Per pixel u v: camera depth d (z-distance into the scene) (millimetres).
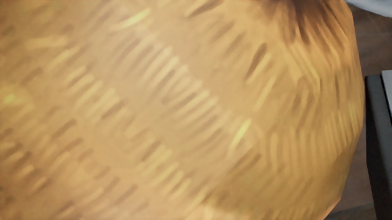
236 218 116
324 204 127
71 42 110
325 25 122
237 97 112
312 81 117
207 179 112
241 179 114
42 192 113
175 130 111
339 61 123
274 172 115
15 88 111
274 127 114
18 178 113
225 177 113
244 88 113
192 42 111
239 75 113
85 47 110
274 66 115
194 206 113
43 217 114
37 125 111
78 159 111
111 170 111
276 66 115
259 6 114
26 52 111
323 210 128
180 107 110
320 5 123
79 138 110
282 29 116
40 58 110
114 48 110
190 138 111
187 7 112
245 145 113
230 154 112
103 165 110
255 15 114
